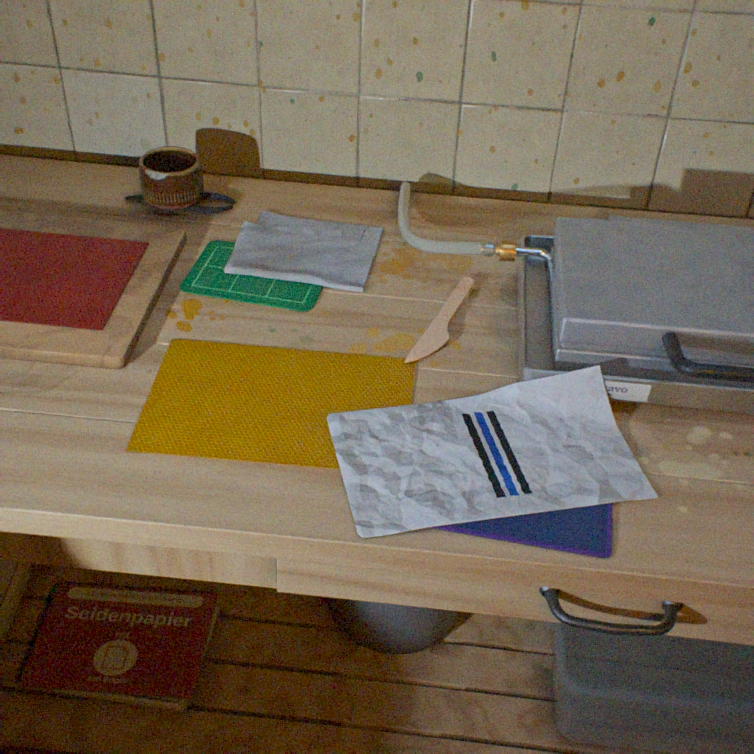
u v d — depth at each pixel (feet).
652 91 4.874
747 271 4.017
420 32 4.810
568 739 5.016
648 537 3.346
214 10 4.850
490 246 4.207
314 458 3.564
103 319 4.051
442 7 4.728
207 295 4.311
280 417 3.725
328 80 5.003
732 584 3.210
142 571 3.778
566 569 3.244
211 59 5.001
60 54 5.073
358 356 4.027
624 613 3.570
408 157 5.214
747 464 3.638
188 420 3.693
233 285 4.373
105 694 5.054
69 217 4.654
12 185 4.974
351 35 4.853
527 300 4.279
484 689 5.222
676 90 4.863
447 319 4.207
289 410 3.758
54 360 3.913
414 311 4.293
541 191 5.257
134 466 3.509
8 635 5.364
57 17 4.957
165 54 5.011
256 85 5.065
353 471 3.515
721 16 4.634
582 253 4.079
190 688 5.033
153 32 4.952
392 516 3.363
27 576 5.616
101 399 3.775
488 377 3.966
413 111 5.056
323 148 5.232
